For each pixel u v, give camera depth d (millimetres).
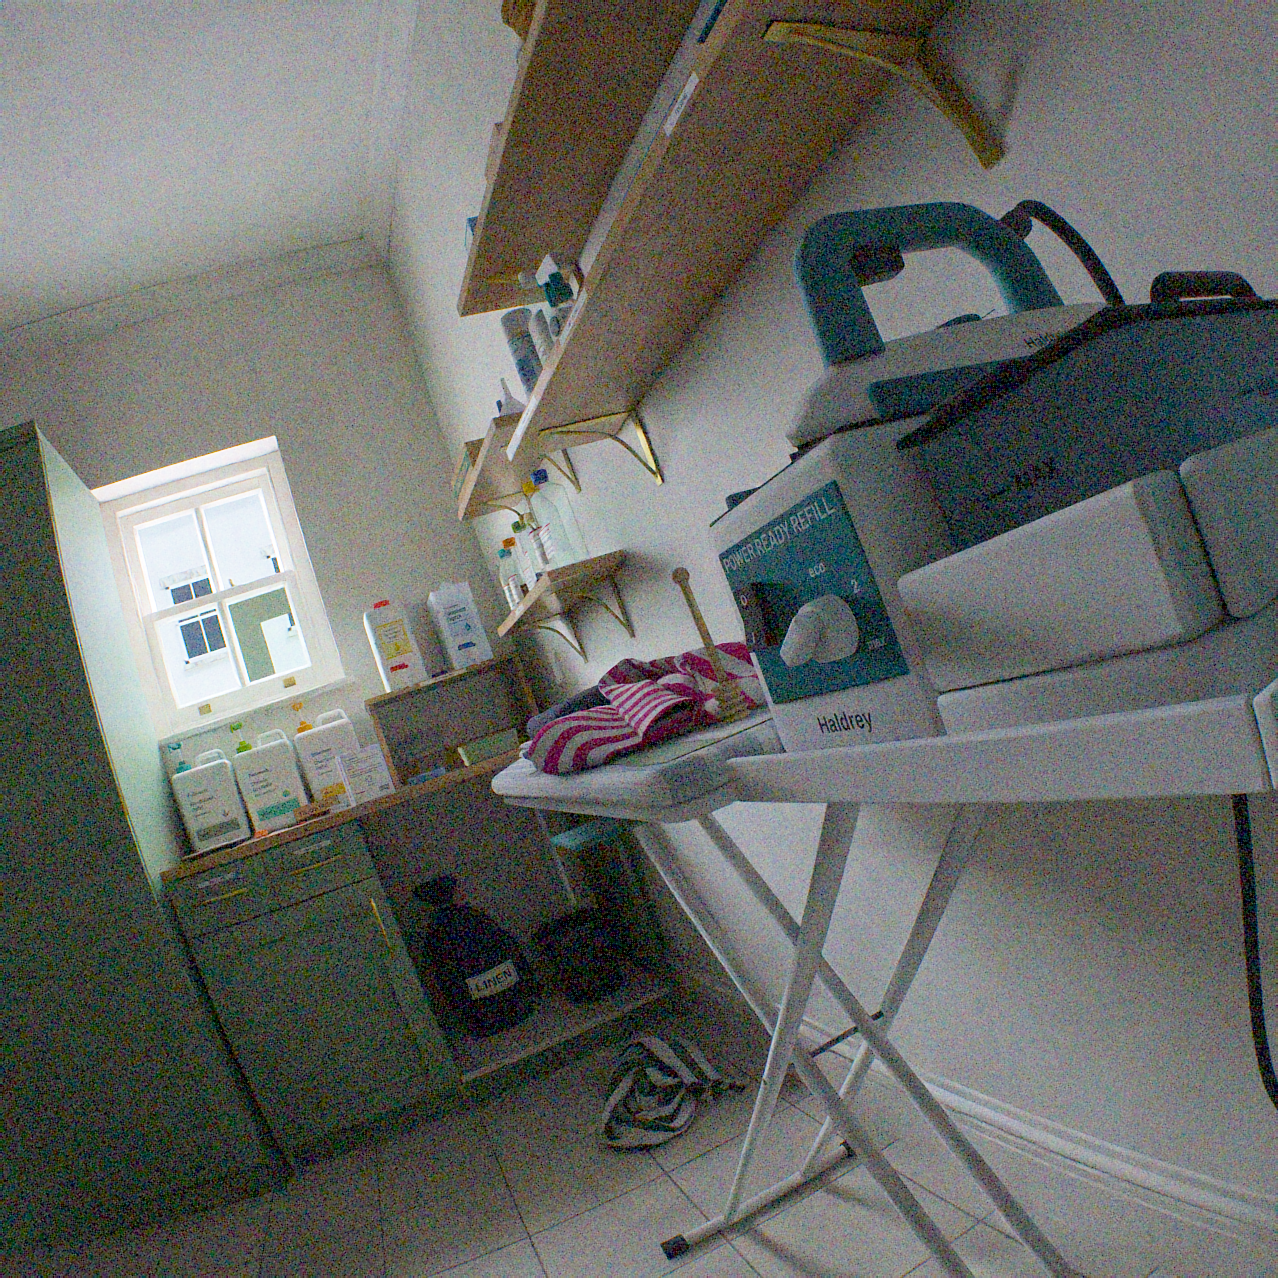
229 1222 1580
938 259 709
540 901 2638
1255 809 559
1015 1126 945
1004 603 240
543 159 1096
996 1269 845
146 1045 1694
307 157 2282
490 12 1403
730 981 1872
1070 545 210
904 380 310
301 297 2803
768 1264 1046
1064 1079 855
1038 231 597
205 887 1870
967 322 407
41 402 2436
